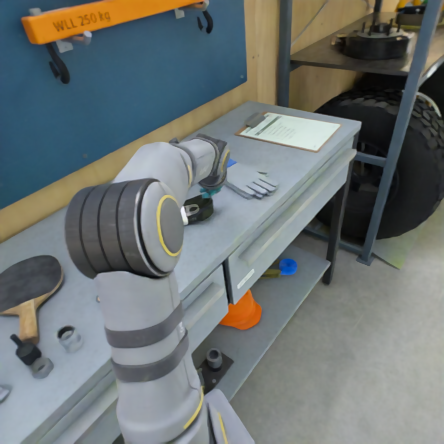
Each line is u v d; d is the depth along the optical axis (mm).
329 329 1597
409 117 1357
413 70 1238
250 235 867
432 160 1461
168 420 299
